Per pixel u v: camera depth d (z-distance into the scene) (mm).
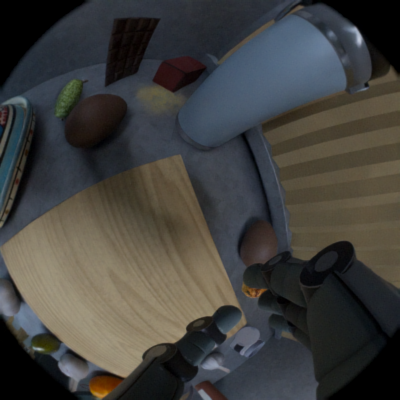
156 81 144
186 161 172
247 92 75
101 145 113
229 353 182
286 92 59
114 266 104
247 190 228
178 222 147
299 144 152
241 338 175
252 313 227
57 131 69
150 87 145
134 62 97
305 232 195
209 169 190
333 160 115
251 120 107
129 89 126
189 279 146
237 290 202
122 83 118
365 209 79
